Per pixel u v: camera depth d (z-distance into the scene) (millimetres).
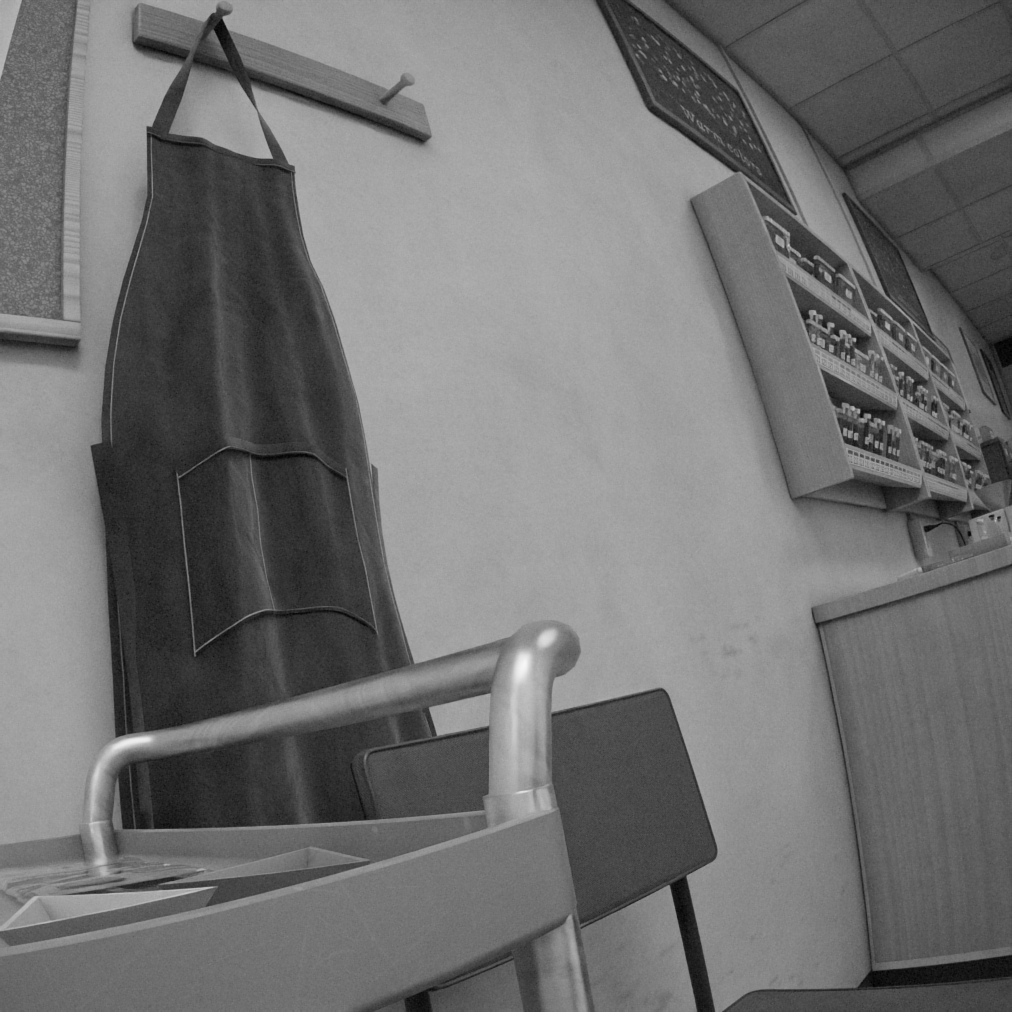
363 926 214
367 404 952
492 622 985
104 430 689
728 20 2637
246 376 804
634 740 832
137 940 172
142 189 822
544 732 288
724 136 2244
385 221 1069
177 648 672
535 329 1222
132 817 626
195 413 740
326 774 745
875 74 2955
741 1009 743
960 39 2662
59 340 704
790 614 1547
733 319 1787
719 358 1657
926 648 1446
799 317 1674
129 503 692
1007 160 3285
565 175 1456
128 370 717
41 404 690
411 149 1160
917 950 1396
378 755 657
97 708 653
